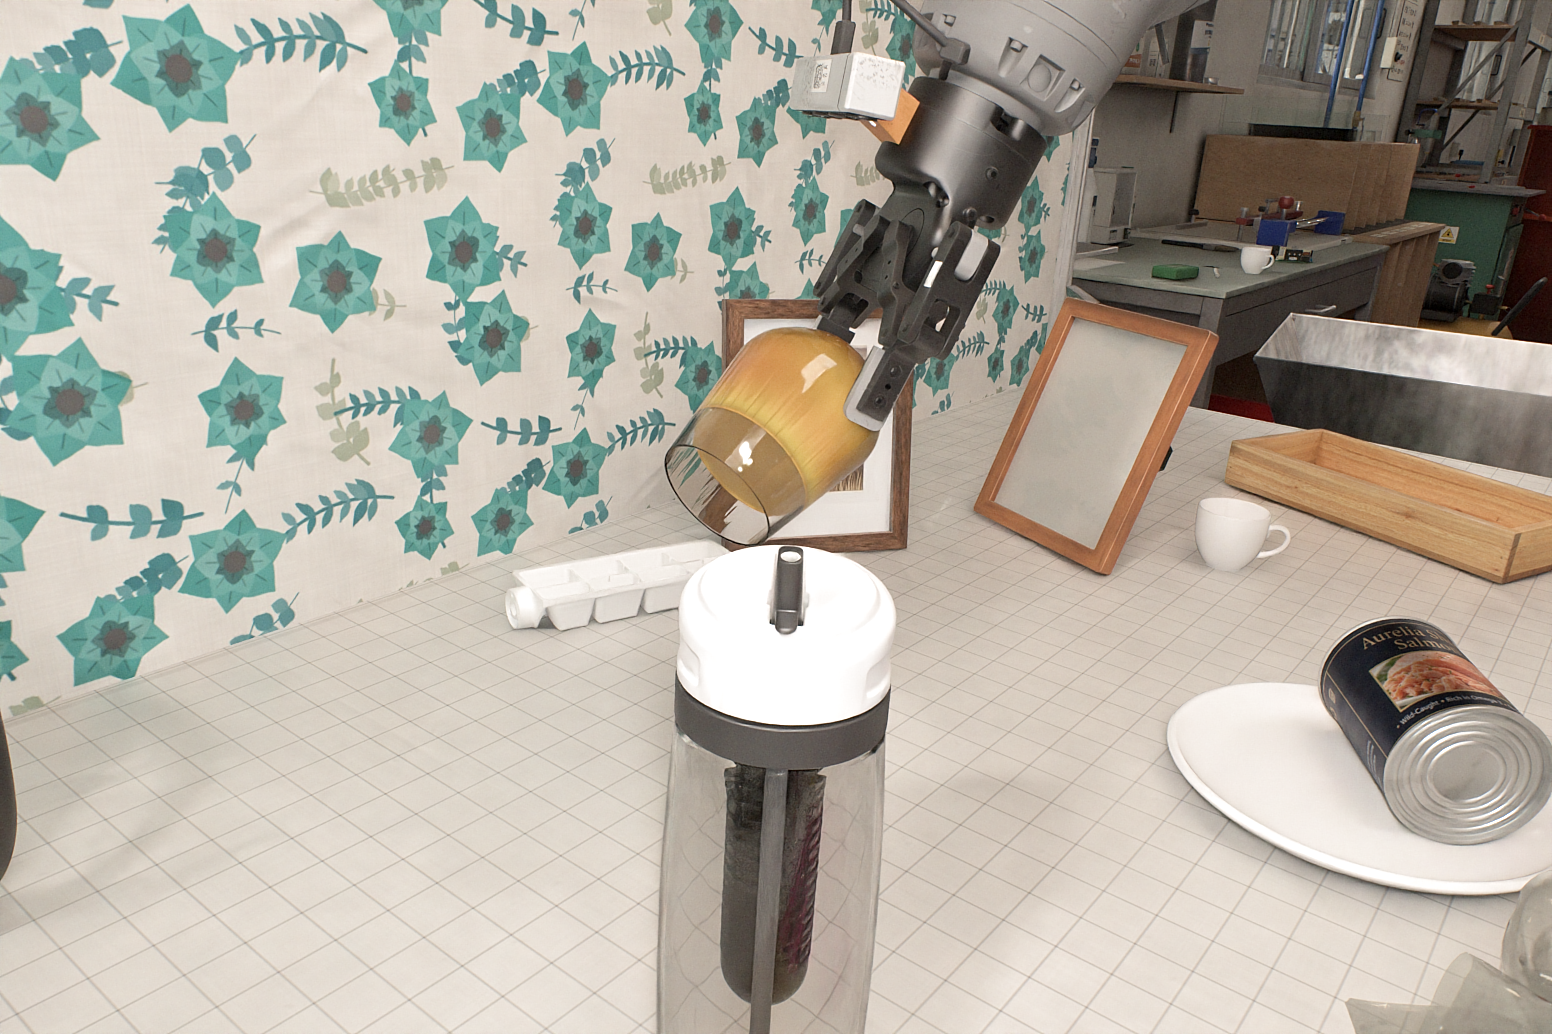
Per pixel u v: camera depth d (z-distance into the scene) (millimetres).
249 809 632
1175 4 609
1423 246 4012
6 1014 488
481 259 892
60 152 650
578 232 961
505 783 668
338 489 845
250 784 654
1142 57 3245
